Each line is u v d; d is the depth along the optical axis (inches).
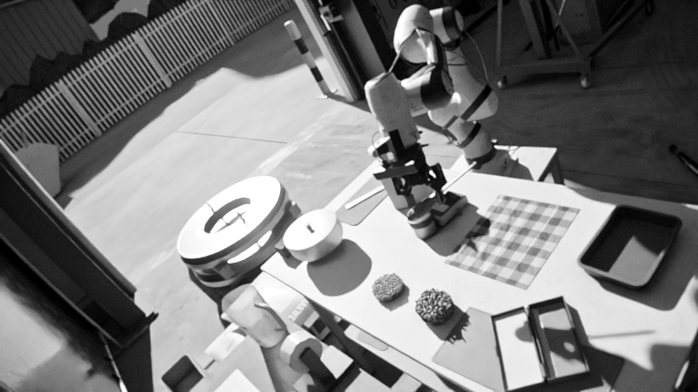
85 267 114.92
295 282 57.79
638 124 98.42
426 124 147.19
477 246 48.16
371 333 45.18
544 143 109.80
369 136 159.56
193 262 108.51
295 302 82.22
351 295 51.09
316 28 177.52
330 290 53.44
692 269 33.67
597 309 35.51
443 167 122.11
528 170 64.96
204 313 117.42
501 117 129.29
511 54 162.12
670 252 36.04
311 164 162.72
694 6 129.62
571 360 32.90
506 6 211.00
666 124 93.70
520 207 49.88
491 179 56.47
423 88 40.77
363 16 159.19
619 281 35.52
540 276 41.12
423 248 51.99
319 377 46.67
